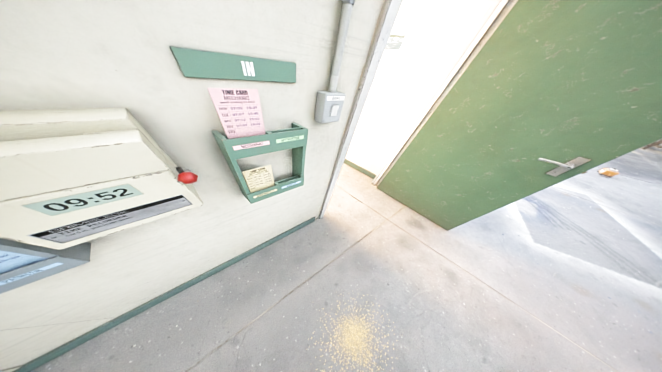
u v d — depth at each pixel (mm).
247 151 392
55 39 191
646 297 1175
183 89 288
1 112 199
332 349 771
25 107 212
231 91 289
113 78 236
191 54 259
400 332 852
